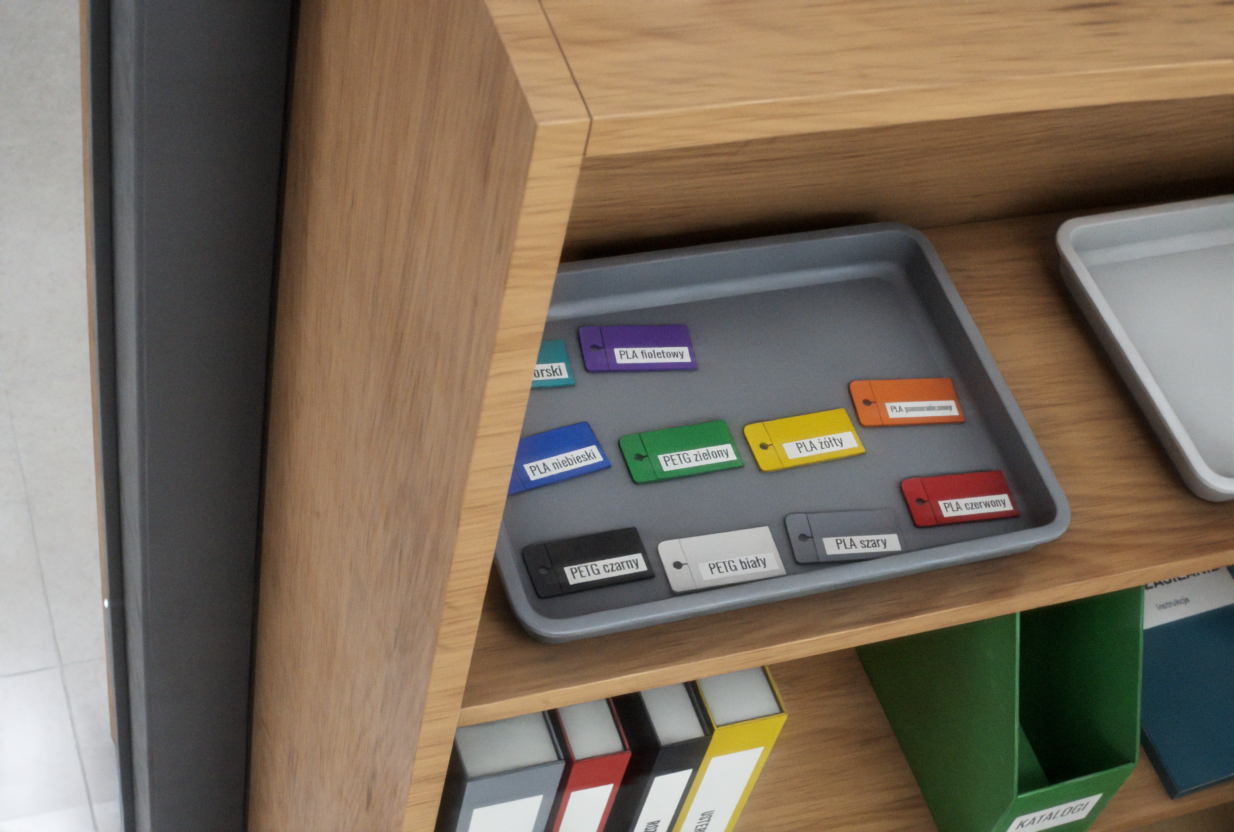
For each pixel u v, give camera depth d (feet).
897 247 3.813
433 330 2.616
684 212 3.681
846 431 3.588
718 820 3.731
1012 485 3.579
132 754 5.255
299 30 3.092
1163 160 4.022
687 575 3.351
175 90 3.158
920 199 3.874
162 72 3.118
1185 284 3.976
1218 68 2.376
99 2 3.270
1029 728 4.725
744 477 3.499
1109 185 4.034
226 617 4.445
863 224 3.786
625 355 3.597
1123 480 3.667
